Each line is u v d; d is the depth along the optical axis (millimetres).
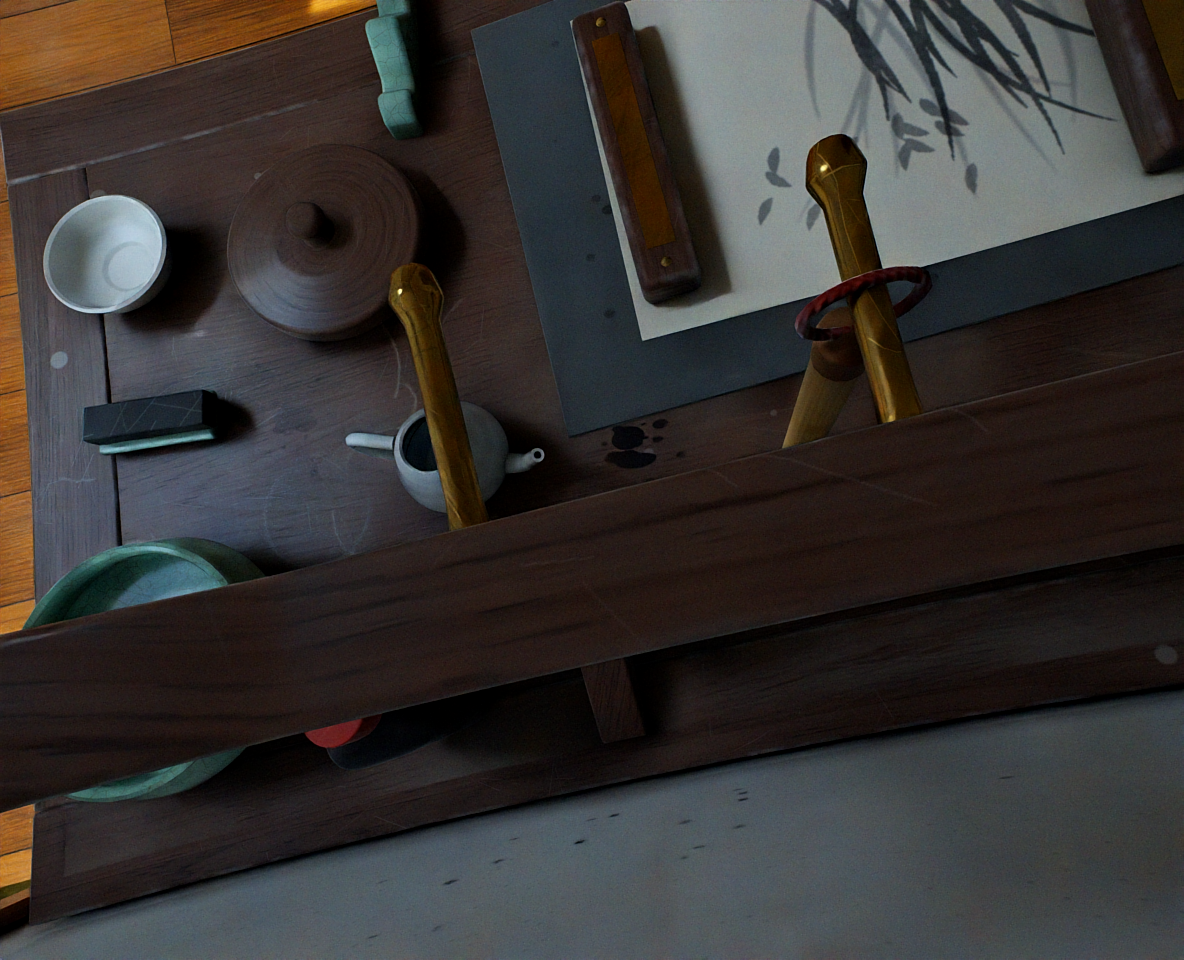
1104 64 450
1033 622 401
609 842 320
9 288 1511
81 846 465
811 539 84
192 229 542
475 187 512
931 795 290
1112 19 434
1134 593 397
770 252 462
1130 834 222
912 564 82
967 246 442
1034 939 174
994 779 295
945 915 192
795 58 486
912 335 439
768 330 454
